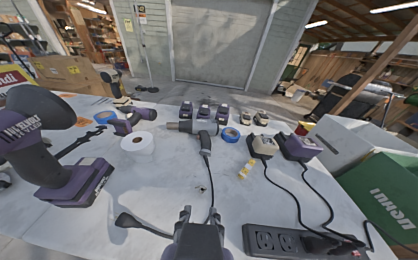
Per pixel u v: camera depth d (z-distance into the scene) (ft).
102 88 5.669
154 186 0.968
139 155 1.133
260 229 0.710
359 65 10.803
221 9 8.620
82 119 1.605
